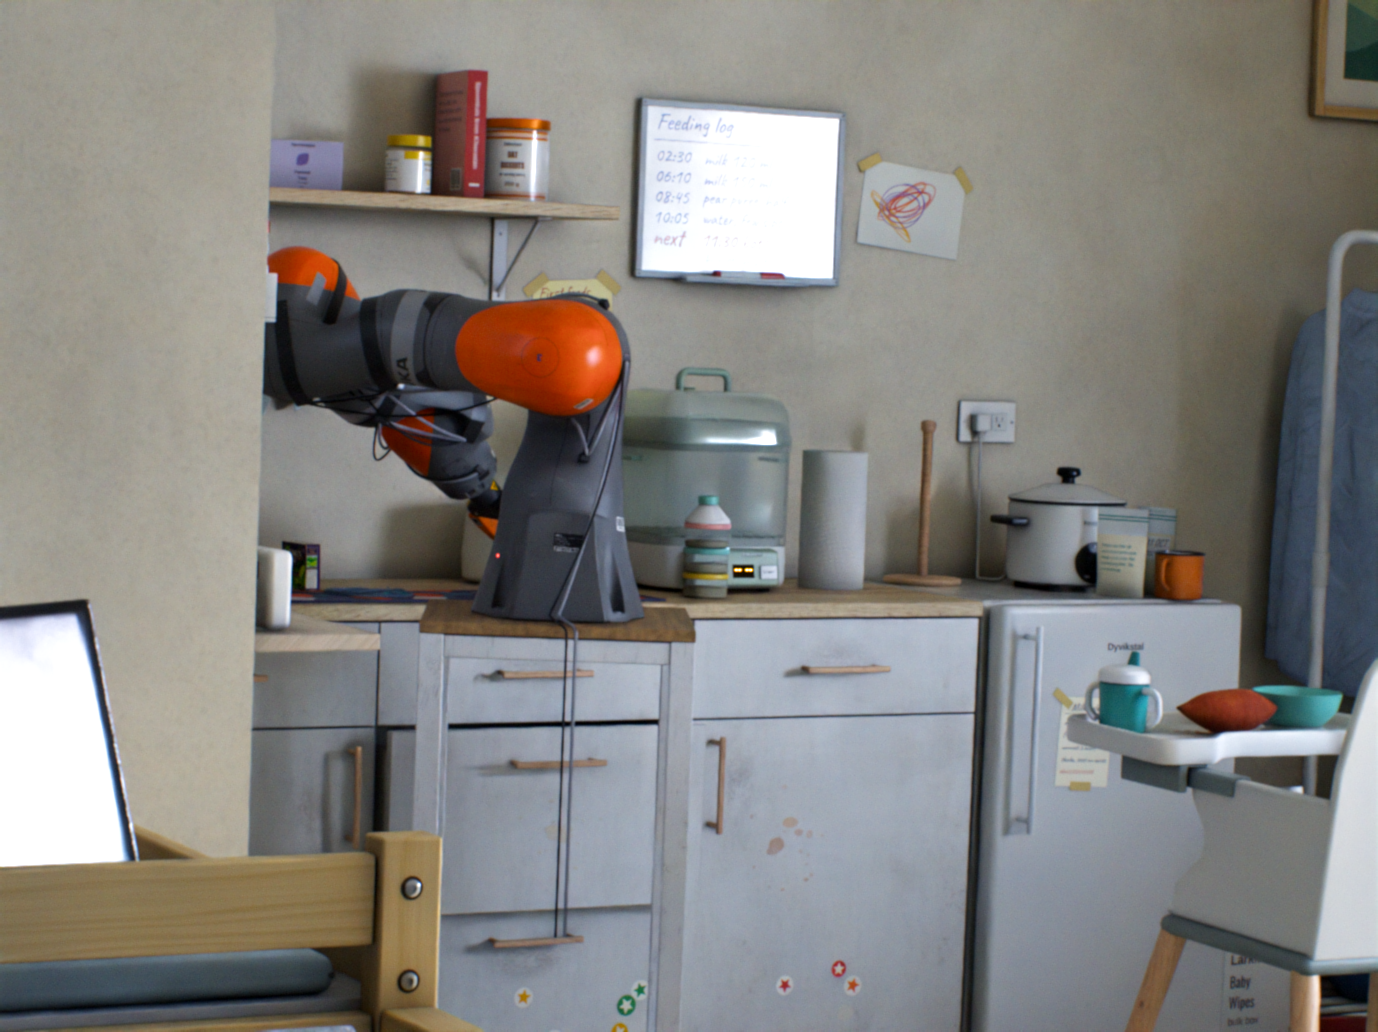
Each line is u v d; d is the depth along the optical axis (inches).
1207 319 255.71
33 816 99.64
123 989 92.83
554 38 228.94
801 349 239.51
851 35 239.65
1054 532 236.55
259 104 127.68
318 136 221.54
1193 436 255.84
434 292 193.93
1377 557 247.15
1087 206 249.95
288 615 131.58
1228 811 175.36
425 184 218.45
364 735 205.70
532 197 222.91
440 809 200.04
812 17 238.09
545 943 210.70
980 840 226.97
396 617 205.98
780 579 226.74
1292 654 254.50
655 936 200.96
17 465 124.28
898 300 242.94
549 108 229.13
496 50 227.02
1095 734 182.90
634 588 192.49
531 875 209.17
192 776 128.27
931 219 243.70
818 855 221.21
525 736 208.33
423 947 95.34
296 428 222.24
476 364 190.01
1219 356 256.46
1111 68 250.11
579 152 230.40
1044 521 236.80
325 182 216.06
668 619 193.04
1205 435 256.35
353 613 204.65
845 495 230.38
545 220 229.57
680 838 187.17
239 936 92.99
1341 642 250.43
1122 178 251.23
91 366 125.33
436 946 95.53
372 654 205.58
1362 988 249.80
